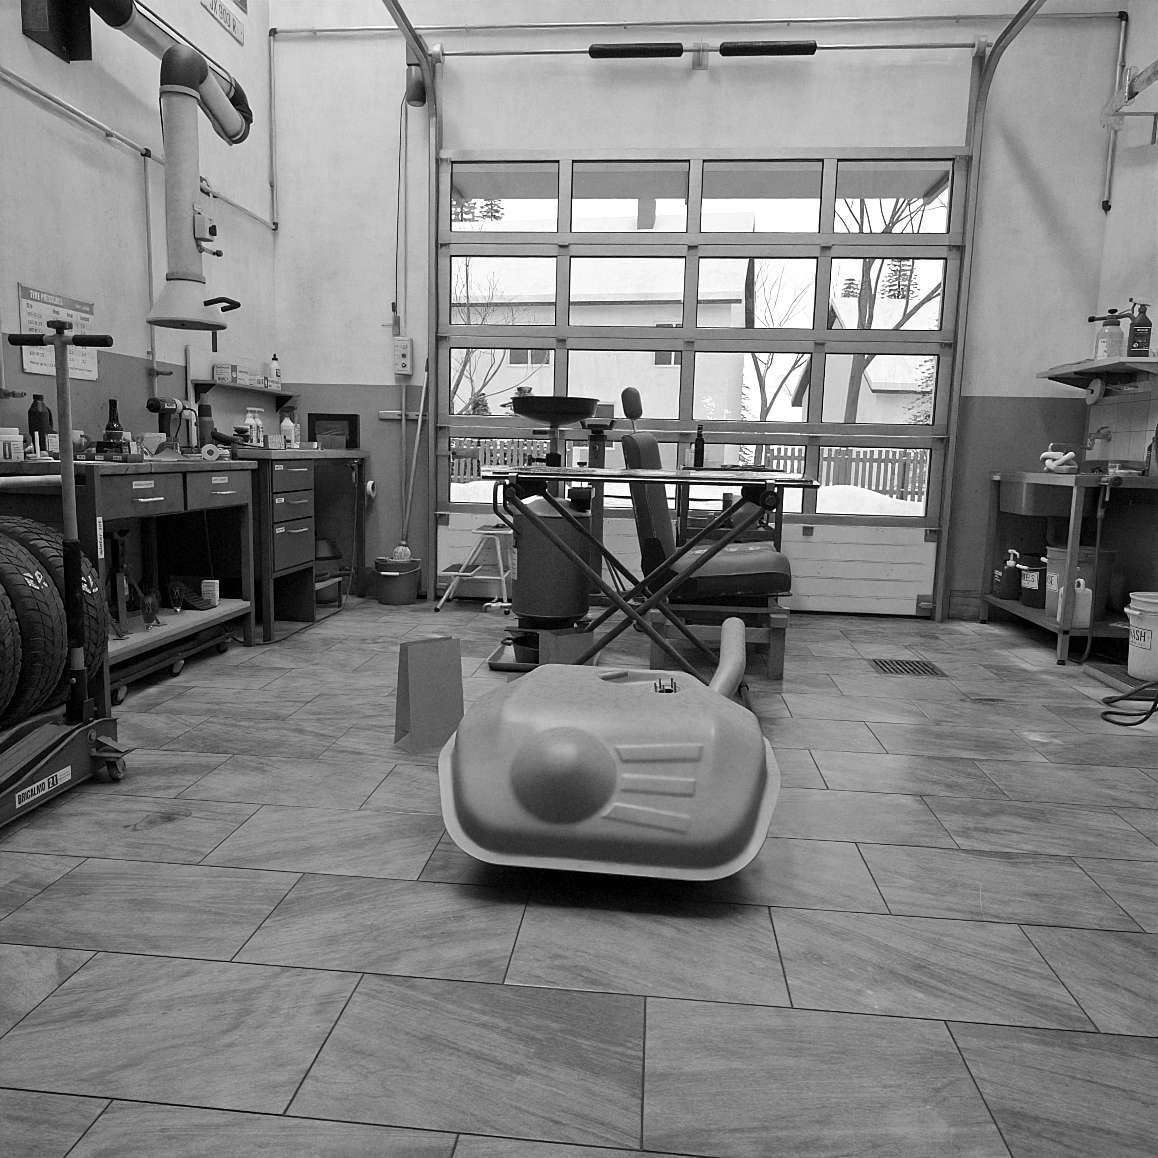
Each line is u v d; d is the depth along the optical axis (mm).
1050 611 4433
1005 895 1920
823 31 4877
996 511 5034
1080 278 4919
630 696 2119
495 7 5024
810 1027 1459
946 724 3155
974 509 5140
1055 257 4917
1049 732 3091
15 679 2400
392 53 5112
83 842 2060
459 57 5080
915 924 1790
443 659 2779
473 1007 1489
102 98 3676
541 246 5124
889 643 4517
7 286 3187
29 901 1792
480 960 1626
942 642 4575
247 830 2146
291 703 3207
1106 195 4818
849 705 3365
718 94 4972
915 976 1610
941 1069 1366
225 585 4699
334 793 2388
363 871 1954
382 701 3261
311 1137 1200
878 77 4881
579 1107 1268
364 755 2688
